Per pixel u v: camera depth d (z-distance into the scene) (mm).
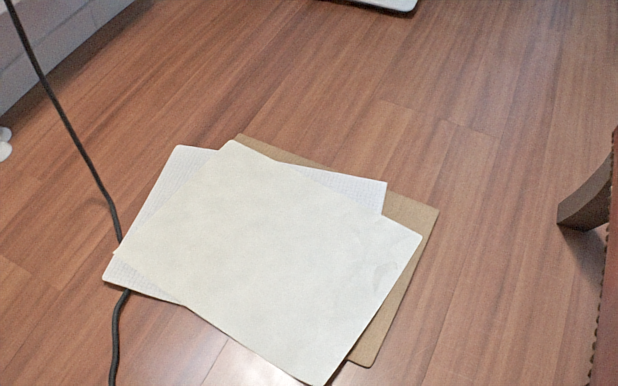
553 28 893
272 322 523
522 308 544
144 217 601
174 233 586
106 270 545
